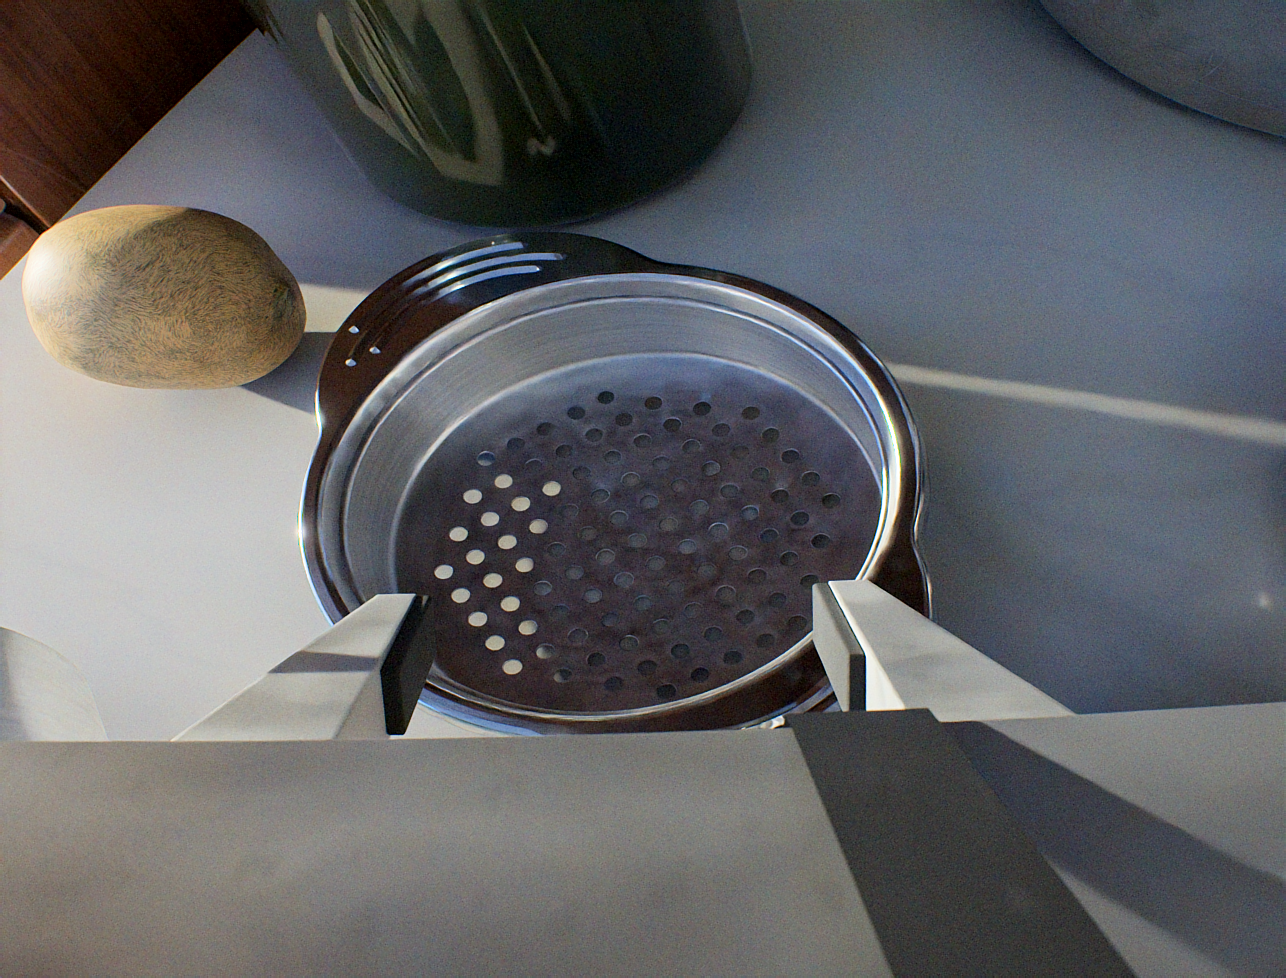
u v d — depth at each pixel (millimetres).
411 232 322
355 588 257
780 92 321
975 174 301
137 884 69
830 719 88
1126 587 255
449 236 320
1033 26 316
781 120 317
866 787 74
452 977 60
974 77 313
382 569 277
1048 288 285
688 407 286
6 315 336
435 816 77
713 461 281
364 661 169
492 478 287
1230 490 259
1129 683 247
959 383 279
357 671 165
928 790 73
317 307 318
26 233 373
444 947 63
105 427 315
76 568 300
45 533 305
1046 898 58
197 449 307
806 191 307
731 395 285
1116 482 264
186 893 68
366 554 270
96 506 306
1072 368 276
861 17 327
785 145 314
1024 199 296
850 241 299
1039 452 270
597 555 277
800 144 313
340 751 87
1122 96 303
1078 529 261
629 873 70
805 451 277
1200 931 61
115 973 61
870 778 76
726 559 271
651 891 68
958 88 312
